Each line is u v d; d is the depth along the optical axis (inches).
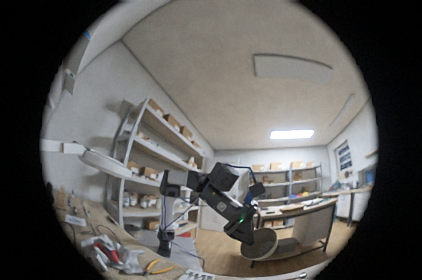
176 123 58.16
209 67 46.42
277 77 42.18
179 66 45.97
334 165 74.60
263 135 103.03
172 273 6.92
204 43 33.72
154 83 53.41
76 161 16.23
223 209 10.05
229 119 86.67
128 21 11.03
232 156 142.06
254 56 35.41
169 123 52.50
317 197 80.92
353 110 29.61
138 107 36.16
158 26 22.67
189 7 15.93
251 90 56.91
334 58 14.11
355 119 32.46
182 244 19.91
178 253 15.08
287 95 52.83
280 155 121.51
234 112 78.04
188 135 69.74
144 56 36.91
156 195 53.62
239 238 8.56
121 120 36.49
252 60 38.83
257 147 131.45
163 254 12.84
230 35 28.67
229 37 29.71
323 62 21.04
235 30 25.88
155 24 21.24
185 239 23.35
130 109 39.00
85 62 10.79
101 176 26.08
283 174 112.10
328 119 55.94
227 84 55.77
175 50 36.74
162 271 6.58
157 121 47.39
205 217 103.97
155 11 14.71
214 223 98.61
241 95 62.01
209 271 28.25
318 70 26.24
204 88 60.20
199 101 71.02
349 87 19.36
